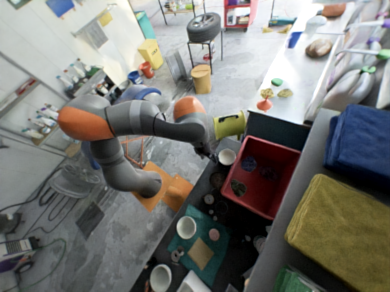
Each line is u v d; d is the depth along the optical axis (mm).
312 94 987
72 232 2016
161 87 2989
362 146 290
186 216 856
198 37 2162
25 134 2194
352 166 285
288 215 334
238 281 660
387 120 299
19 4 1645
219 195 859
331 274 267
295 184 359
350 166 287
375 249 235
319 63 1090
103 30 2431
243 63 2618
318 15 1342
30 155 2356
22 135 2149
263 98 1085
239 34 3080
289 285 250
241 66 2596
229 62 2742
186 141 458
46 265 1897
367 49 703
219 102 2348
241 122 1641
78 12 2085
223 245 739
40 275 1856
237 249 716
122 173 712
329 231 263
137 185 802
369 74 630
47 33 1929
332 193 286
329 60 1032
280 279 274
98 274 1663
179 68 2474
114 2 2383
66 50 2162
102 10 2301
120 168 723
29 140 2264
